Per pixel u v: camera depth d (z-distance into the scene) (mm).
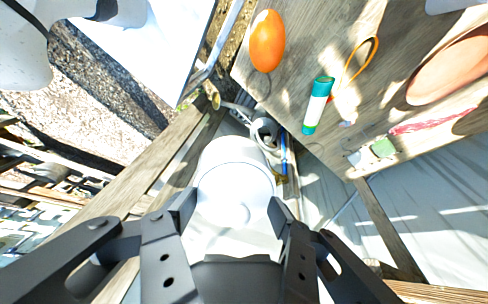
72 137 1565
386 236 419
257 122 715
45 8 217
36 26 209
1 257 1300
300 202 1003
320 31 256
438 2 214
